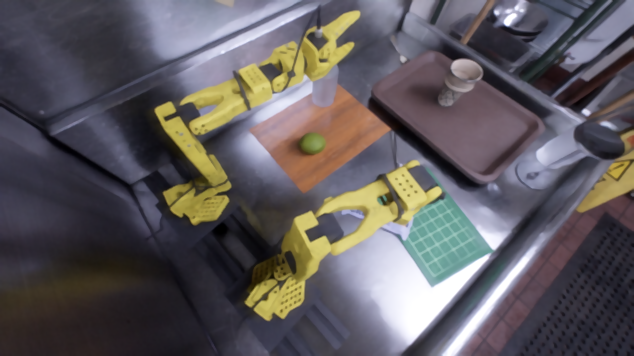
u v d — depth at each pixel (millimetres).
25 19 328
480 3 1258
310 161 636
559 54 1322
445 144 642
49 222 298
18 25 328
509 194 599
